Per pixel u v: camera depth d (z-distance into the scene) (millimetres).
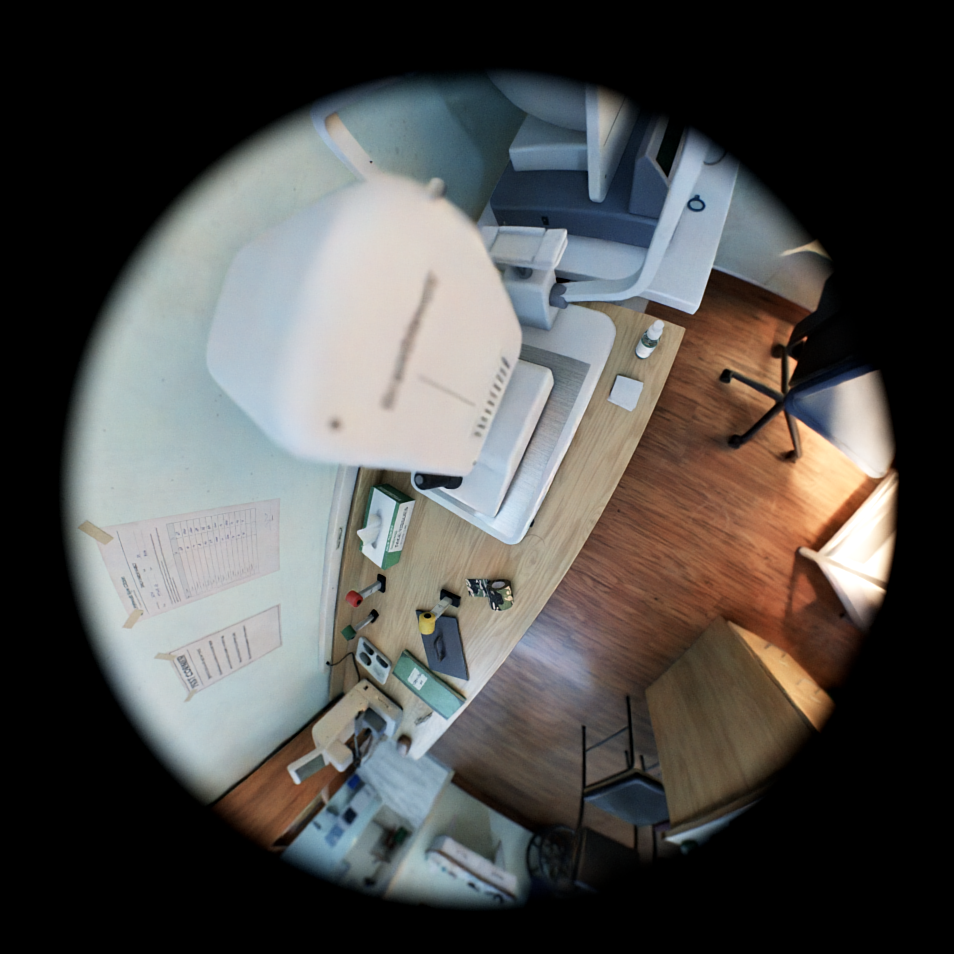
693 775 490
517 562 494
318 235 53
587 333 332
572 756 1273
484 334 144
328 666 777
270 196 170
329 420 83
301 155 161
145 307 132
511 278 274
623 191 249
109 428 144
